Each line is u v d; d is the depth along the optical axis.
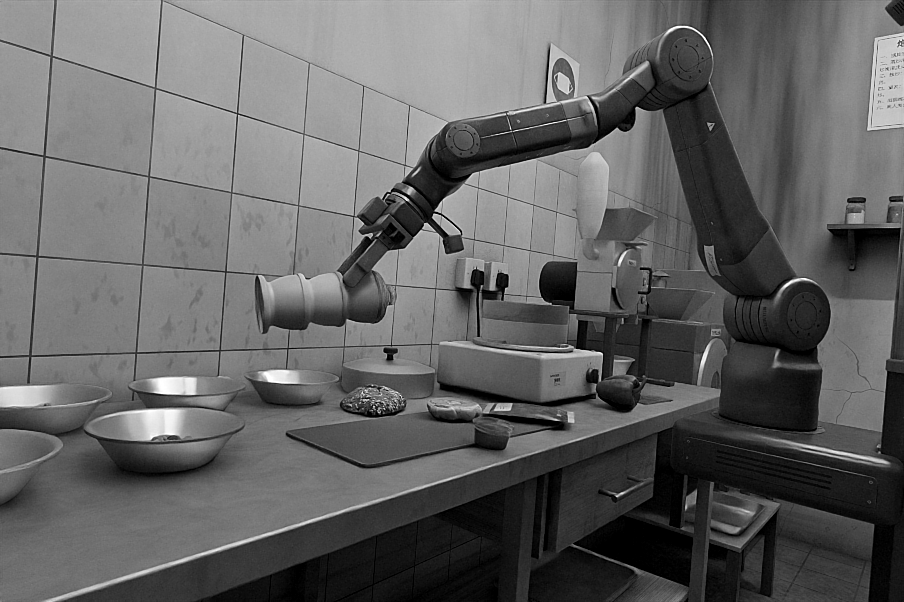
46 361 0.889
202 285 1.069
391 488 0.652
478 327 1.631
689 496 2.084
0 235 0.835
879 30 2.628
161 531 0.500
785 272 0.911
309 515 0.559
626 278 1.618
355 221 1.336
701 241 0.942
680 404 1.382
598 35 2.192
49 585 0.404
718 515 2.001
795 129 2.825
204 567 0.468
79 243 0.912
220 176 1.082
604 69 2.246
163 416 0.751
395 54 1.409
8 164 0.837
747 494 2.359
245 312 1.139
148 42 0.971
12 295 0.851
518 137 0.784
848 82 2.694
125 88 0.949
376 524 0.613
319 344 1.281
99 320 0.941
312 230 1.247
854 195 2.661
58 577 0.415
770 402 0.899
